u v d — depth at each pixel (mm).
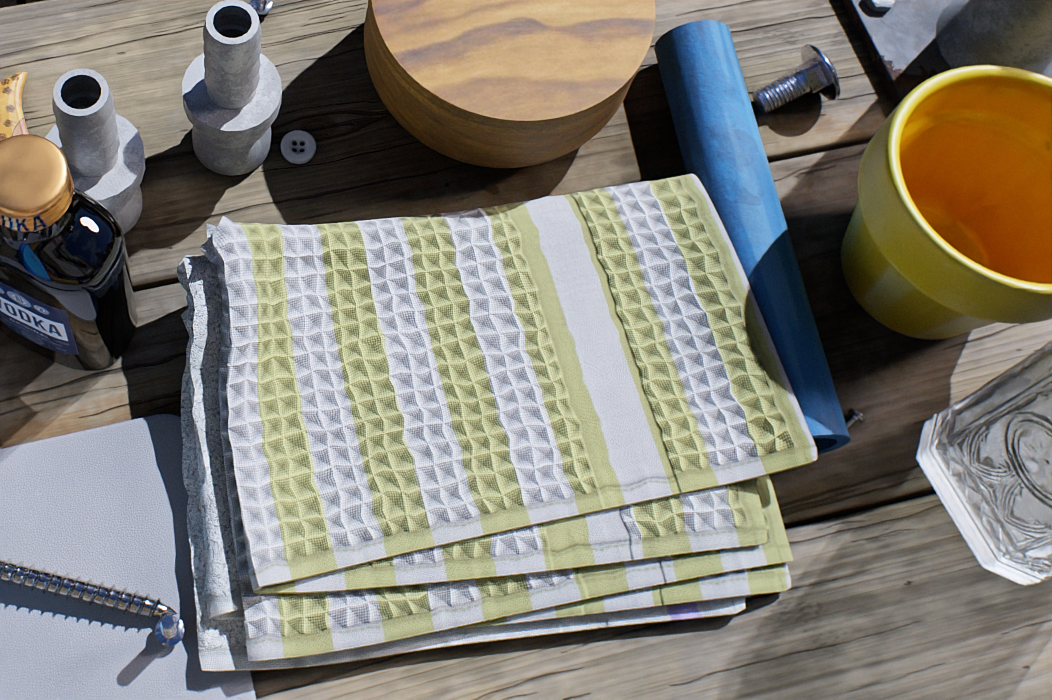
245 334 548
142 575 543
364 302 578
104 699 521
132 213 610
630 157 648
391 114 632
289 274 573
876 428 590
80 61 660
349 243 584
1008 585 561
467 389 562
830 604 554
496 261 590
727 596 540
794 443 550
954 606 556
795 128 660
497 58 590
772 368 564
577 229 599
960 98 578
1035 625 554
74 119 530
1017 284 518
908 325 596
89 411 578
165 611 530
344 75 663
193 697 522
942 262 527
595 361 571
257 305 556
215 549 530
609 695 534
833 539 567
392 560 531
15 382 582
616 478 548
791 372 565
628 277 589
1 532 548
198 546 539
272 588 521
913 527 570
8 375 584
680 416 561
